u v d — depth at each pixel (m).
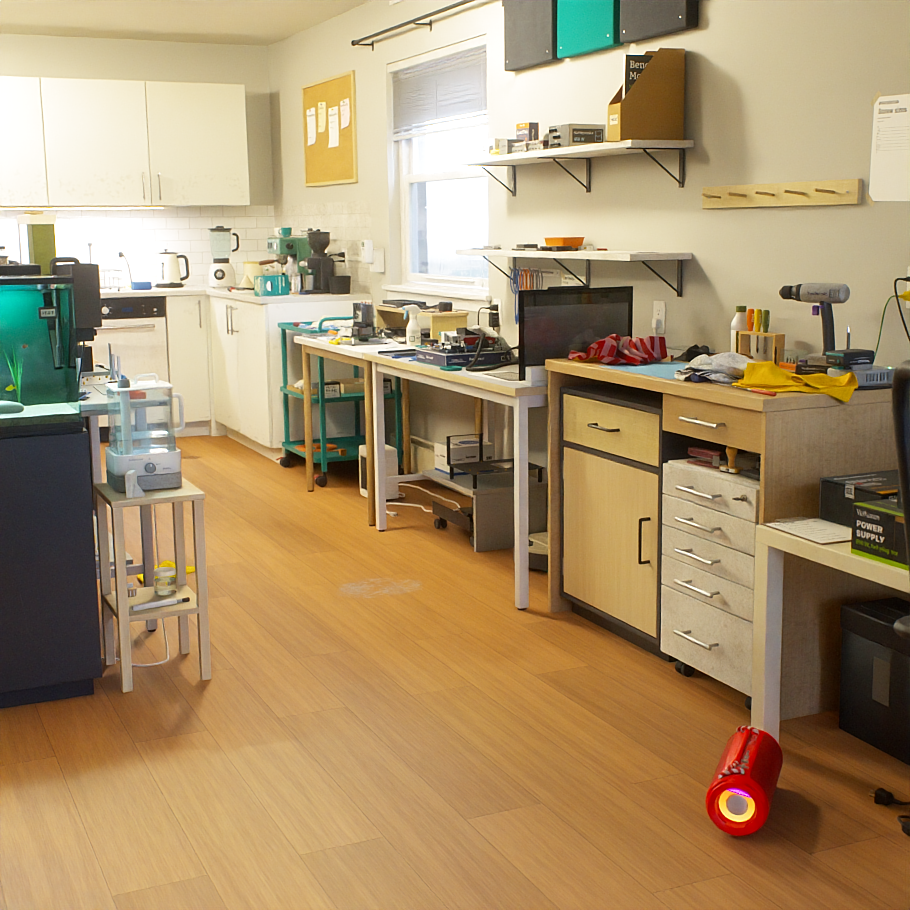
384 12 6.831
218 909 2.552
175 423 8.256
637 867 2.694
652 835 2.832
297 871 2.695
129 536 5.633
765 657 3.224
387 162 6.961
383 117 6.960
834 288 3.643
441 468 5.629
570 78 5.169
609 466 4.077
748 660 3.453
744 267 4.263
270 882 2.652
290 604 4.588
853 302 3.815
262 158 8.782
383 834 2.852
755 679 3.265
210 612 4.507
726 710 3.546
